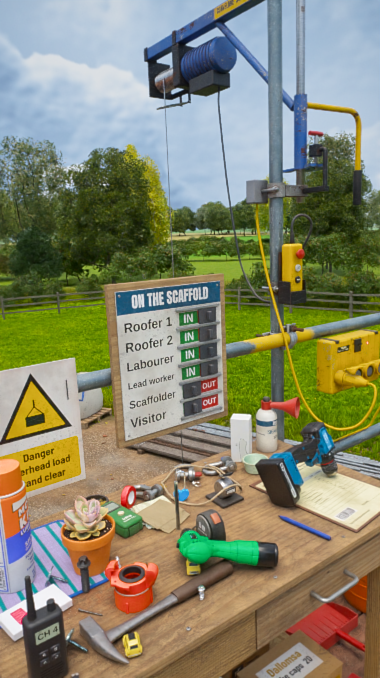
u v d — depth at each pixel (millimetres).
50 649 771
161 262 47984
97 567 1019
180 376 1510
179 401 1521
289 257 1733
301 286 1779
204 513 1117
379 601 1297
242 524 1190
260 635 983
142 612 900
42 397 1280
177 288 1460
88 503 1063
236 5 1926
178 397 1517
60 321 25430
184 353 1507
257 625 974
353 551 1139
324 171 1743
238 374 14595
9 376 1223
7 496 947
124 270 46001
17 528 967
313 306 26500
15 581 980
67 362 1308
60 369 1299
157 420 1482
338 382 1860
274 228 1782
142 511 1228
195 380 1539
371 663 1350
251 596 953
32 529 1200
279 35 1657
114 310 1352
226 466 1444
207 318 1527
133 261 46370
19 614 912
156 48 2369
